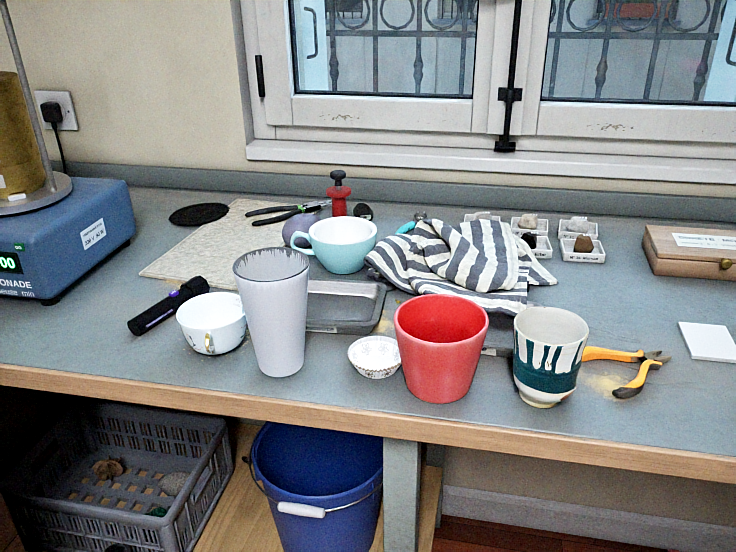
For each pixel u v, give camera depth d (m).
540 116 1.171
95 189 1.025
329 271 1.005
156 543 1.345
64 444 1.484
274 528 1.383
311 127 1.299
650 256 1.008
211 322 0.855
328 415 0.721
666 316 0.876
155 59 1.252
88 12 1.234
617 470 1.502
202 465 1.337
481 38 1.128
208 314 0.851
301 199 1.292
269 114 1.281
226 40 1.203
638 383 0.721
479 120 1.198
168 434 1.508
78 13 1.240
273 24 1.193
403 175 1.259
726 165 1.132
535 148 1.223
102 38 1.254
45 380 0.794
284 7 1.177
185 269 1.016
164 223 1.197
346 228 1.043
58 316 0.905
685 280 0.965
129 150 1.363
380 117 1.236
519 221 1.125
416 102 1.207
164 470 1.525
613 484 1.525
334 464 1.426
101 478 1.491
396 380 0.760
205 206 1.260
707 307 0.895
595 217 1.185
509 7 1.084
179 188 1.365
